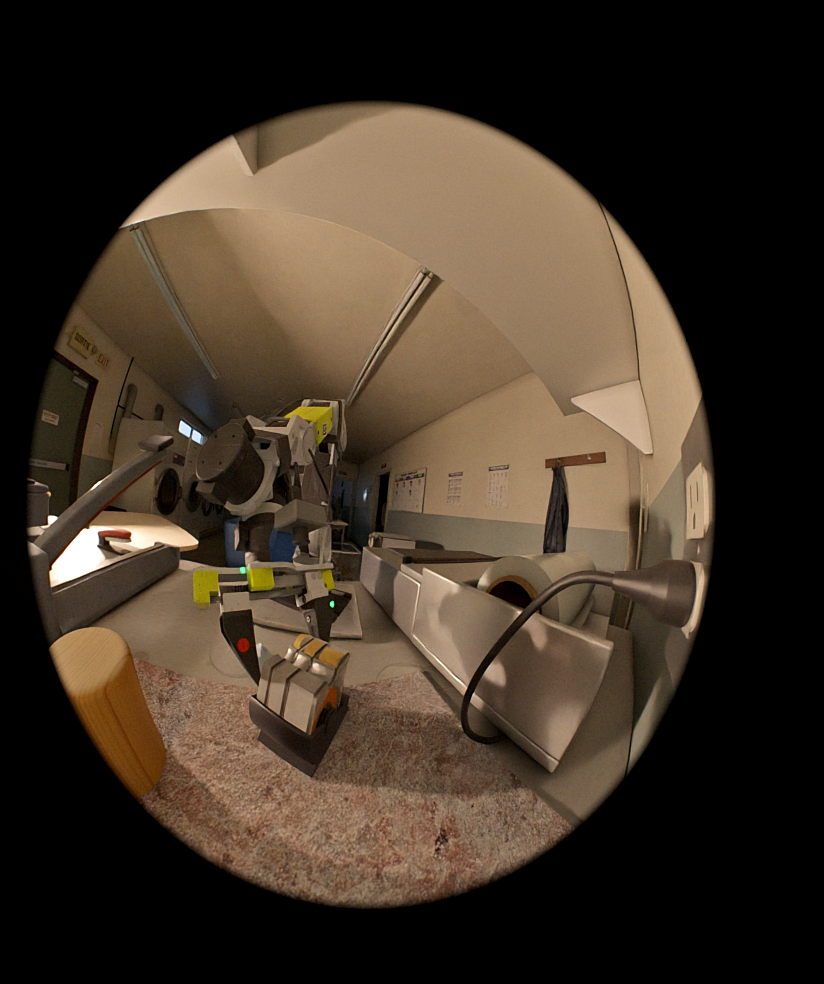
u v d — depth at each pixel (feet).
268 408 11.522
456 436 8.867
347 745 0.392
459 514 8.266
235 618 0.396
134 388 4.795
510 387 5.887
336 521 9.666
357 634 0.993
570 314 0.532
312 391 9.400
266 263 2.879
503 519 6.075
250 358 6.609
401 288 3.692
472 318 4.007
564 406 1.253
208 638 0.645
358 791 0.258
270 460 0.605
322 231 2.325
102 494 0.409
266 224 1.930
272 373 7.812
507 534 5.840
